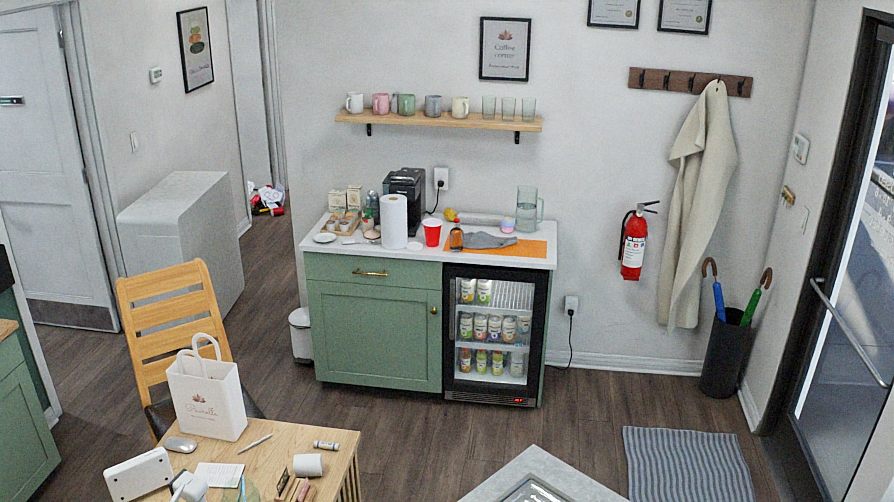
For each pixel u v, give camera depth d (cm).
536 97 320.1
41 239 375.1
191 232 364.6
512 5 302.5
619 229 344.4
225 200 413.9
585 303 365.9
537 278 306.6
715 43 297.6
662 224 340.2
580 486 179.3
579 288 362.3
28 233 374.4
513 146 332.3
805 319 293.1
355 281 319.5
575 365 381.4
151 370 267.0
